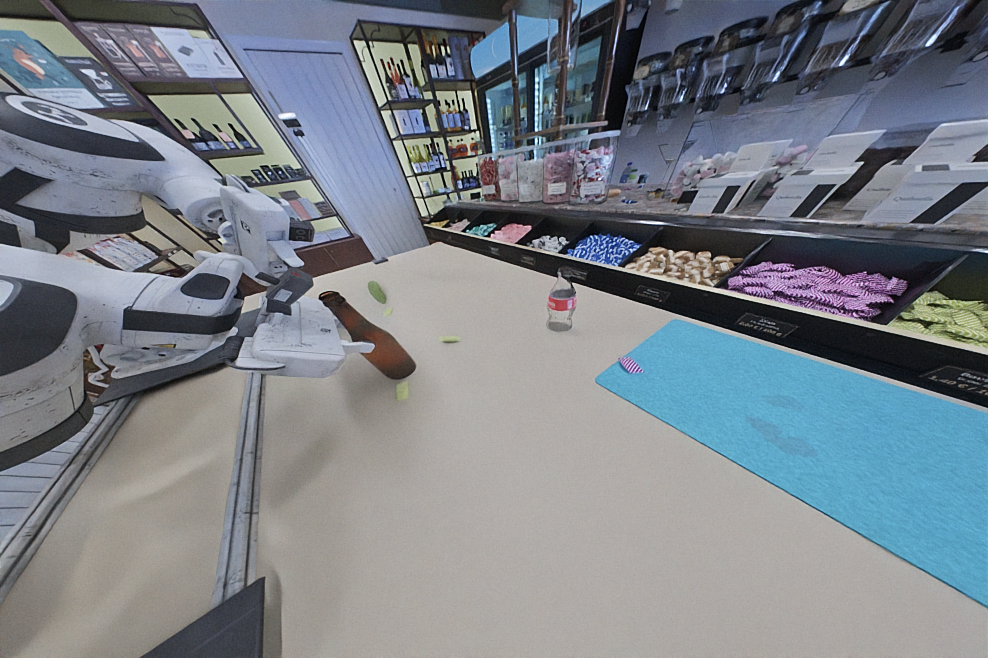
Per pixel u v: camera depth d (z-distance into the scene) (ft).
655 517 0.730
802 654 0.515
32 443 0.519
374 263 3.225
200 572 0.755
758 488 0.758
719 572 0.624
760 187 1.988
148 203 6.214
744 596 0.588
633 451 0.893
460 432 1.042
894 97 3.284
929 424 0.838
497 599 0.633
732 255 1.784
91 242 1.374
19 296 0.431
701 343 1.289
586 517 0.750
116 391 1.471
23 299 0.433
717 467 0.818
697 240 1.891
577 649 0.555
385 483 0.906
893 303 1.245
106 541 0.859
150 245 5.297
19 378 0.409
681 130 5.030
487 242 3.289
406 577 0.688
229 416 1.283
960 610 0.536
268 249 1.106
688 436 0.913
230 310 0.741
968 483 0.700
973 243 1.127
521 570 0.672
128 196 0.970
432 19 6.895
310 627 0.632
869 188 1.536
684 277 1.788
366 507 0.848
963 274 1.160
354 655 0.586
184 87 5.191
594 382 1.175
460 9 6.847
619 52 4.789
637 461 0.863
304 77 6.320
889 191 1.491
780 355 1.160
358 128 7.490
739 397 1.008
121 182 0.915
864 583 0.582
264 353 0.668
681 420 0.957
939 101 3.097
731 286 1.550
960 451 0.765
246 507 0.850
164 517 0.902
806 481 0.750
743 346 1.236
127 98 4.725
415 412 1.158
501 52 6.064
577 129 3.583
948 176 1.189
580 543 0.703
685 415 0.972
